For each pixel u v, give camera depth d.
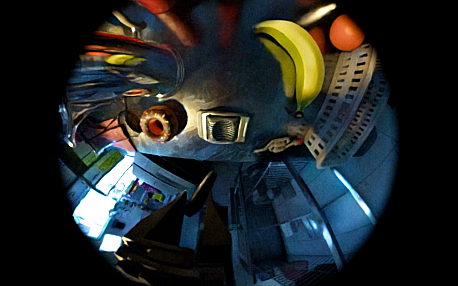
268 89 0.155
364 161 0.213
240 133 0.195
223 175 1.704
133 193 1.900
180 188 1.048
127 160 1.436
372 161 0.165
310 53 0.078
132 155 1.333
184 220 2.108
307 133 0.220
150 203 1.101
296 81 0.139
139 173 0.858
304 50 0.079
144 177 0.911
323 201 0.435
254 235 0.779
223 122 0.178
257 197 0.823
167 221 0.057
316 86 0.105
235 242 1.978
